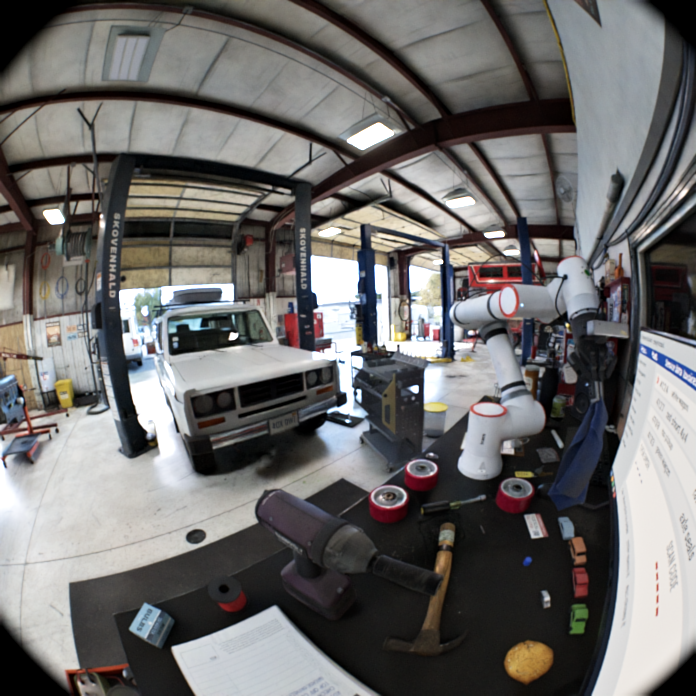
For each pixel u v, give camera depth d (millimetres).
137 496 1596
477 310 693
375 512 551
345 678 152
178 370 2184
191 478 2080
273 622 251
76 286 3497
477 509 547
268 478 2250
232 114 2553
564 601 209
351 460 2613
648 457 240
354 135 2674
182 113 2200
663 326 1190
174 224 5383
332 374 2872
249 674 135
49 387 2837
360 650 214
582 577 229
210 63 1479
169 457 2390
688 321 975
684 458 127
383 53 1771
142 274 4804
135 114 1719
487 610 257
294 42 1445
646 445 263
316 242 8680
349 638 239
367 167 4464
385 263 11649
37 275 2657
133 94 1353
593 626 121
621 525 243
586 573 233
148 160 2057
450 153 4503
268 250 7452
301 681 140
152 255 4922
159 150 2779
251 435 2017
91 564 668
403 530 513
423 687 130
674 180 328
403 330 13011
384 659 194
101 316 1998
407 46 1681
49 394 3051
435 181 5788
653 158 406
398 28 1363
